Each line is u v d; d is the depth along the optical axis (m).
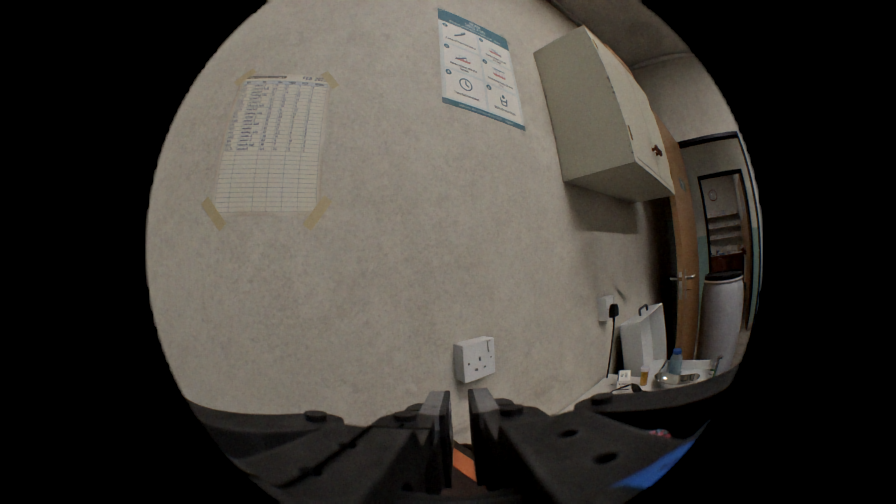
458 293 0.601
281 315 0.397
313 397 0.404
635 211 1.308
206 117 0.313
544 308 0.760
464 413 0.577
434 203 0.589
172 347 0.242
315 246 0.444
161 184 0.249
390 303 0.513
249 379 0.342
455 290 0.597
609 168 0.733
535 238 0.763
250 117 0.375
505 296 0.678
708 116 1.301
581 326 0.872
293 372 0.392
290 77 0.419
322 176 0.459
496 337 0.650
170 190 0.271
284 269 0.409
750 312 1.595
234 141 0.359
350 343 0.460
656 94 1.721
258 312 0.374
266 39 0.371
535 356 0.725
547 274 0.780
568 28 1.282
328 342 0.438
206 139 0.321
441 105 0.626
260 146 0.390
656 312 1.175
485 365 0.581
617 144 0.700
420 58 0.605
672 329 1.758
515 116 0.780
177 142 0.268
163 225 0.261
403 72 0.573
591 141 0.774
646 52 1.540
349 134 0.493
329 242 0.459
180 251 0.290
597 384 0.876
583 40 0.719
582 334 0.873
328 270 0.454
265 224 0.395
